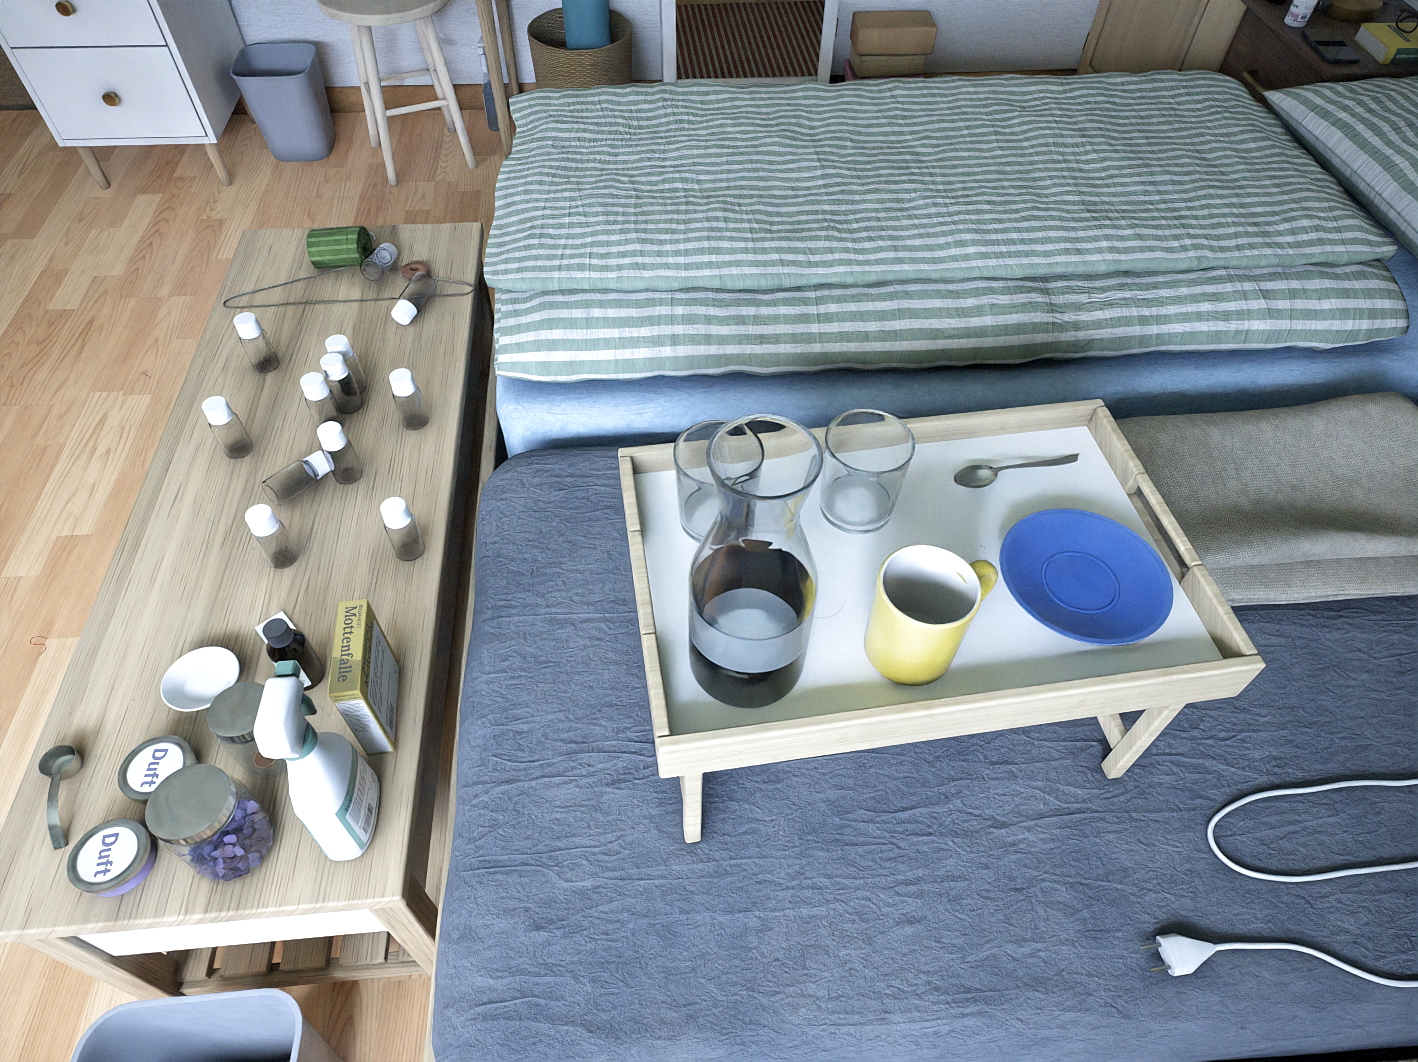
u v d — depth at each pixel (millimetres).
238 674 1040
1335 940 847
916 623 679
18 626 1636
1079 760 955
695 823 851
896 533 855
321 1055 1076
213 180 2556
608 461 1209
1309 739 977
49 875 920
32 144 2653
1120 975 824
